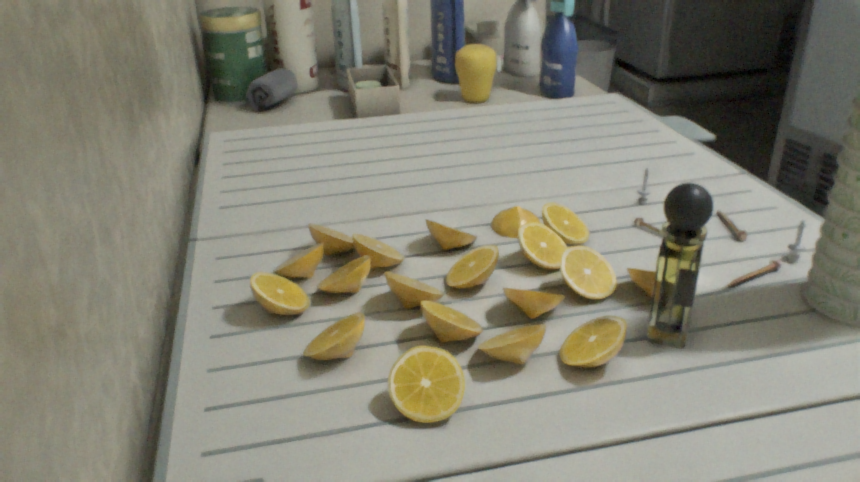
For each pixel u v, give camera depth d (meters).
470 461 0.491
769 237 0.760
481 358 0.591
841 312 0.620
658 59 2.918
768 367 0.570
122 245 0.541
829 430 0.507
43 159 0.388
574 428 0.516
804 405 0.534
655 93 2.930
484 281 0.676
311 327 0.637
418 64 1.489
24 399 0.321
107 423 0.443
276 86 1.214
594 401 0.541
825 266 0.623
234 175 0.951
